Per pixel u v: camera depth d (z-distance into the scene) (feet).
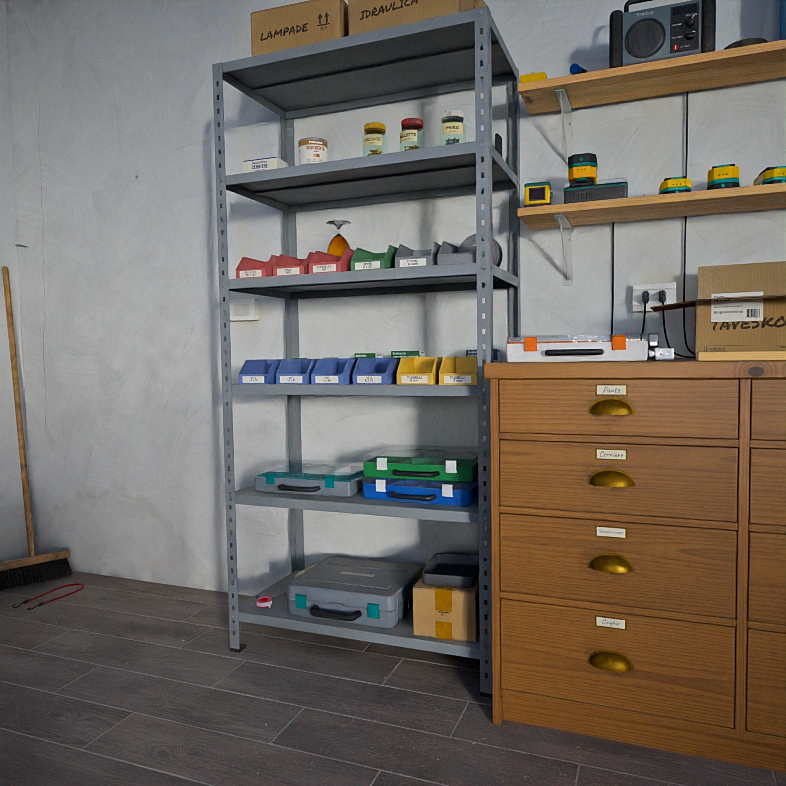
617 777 4.677
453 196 7.090
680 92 6.227
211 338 8.339
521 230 6.846
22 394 9.576
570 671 5.112
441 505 6.033
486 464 5.672
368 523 7.690
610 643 4.988
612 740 5.123
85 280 9.056
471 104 6.960
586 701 5.080
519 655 5.253
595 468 4.954
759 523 4.595
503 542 5.247
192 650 6.821
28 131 9.265
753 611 4.617
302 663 6.488
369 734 5.254
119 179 8.728
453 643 5.912
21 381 9.561
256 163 6.529
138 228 8.667
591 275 6.618
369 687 5.999
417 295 7.305
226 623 7.493
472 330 7.099
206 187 8.236
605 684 5.020
